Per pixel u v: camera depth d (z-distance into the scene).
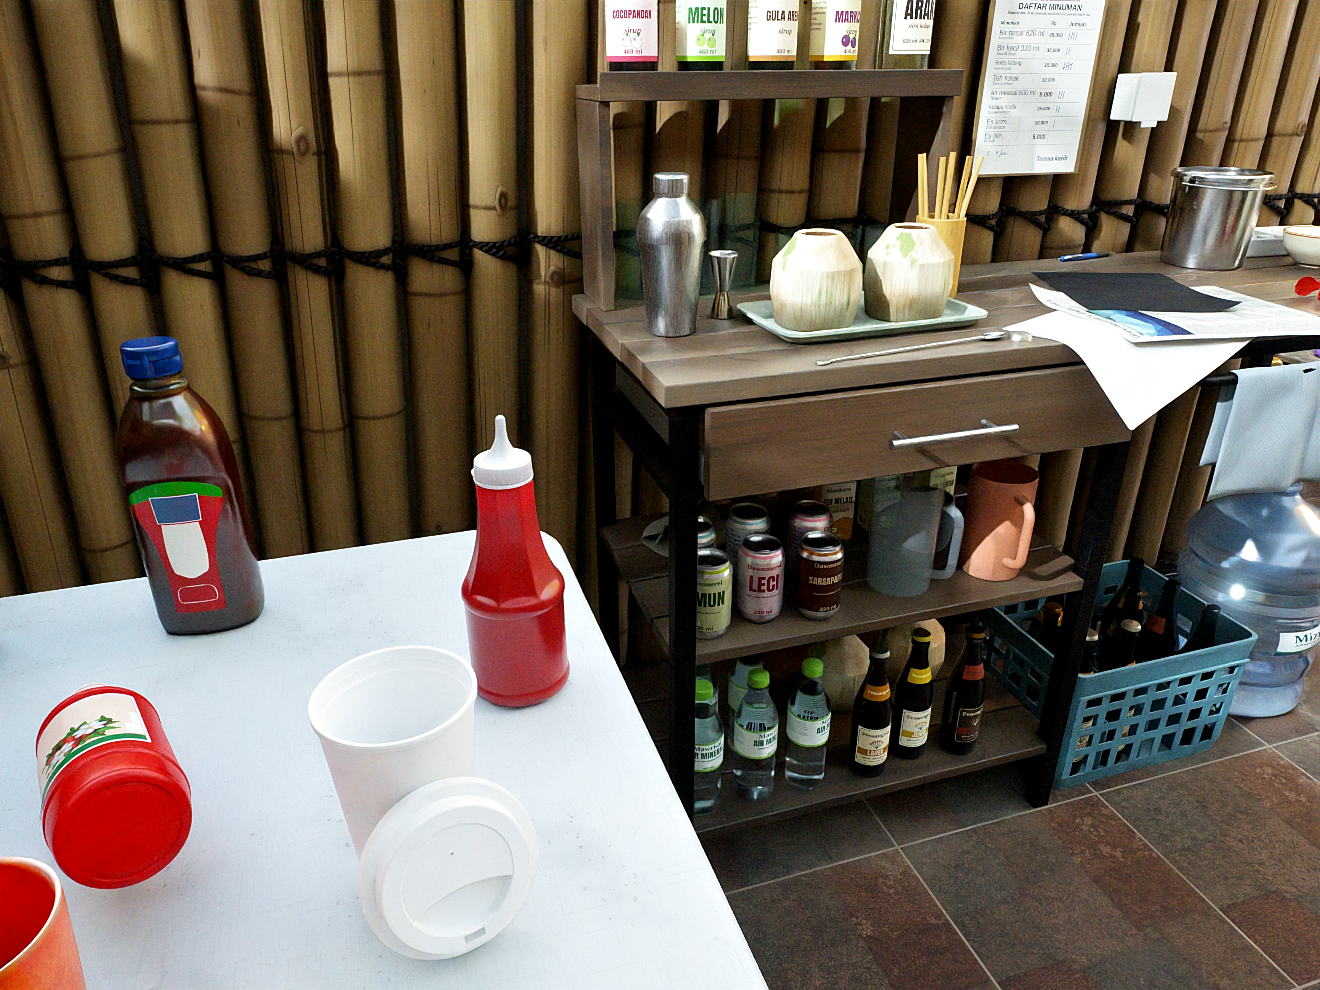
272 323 1.351
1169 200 1.746
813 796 1.440
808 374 1.087
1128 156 1.676
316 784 0.622
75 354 1.287
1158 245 1.779
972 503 1.381
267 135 1.268
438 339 1.430
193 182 1.251
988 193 1.616
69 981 0.416
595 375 1.459
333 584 0.860
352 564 0.894
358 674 0.539
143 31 1.159
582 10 1.314
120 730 0.537
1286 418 1.285
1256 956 1.339
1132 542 2.127
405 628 0.793
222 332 1.348
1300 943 1.358
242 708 0.696
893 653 1.683
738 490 1.114
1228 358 1.310
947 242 1.353
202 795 0.613
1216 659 1.616
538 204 1.404
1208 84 1.684
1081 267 1.616
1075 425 1.237
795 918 1.401
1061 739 1.547
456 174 1.355
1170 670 1.588
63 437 1.328
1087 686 1.536
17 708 0.697
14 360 1.268
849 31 1.317
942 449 1.184
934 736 1.566
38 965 0.393
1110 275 1.551
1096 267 1.618
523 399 1.547
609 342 1.252
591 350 1.452
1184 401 1.969
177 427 0.710
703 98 1.247
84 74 1.160
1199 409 2.019
